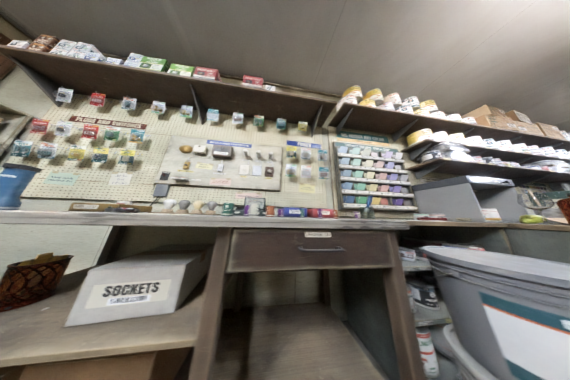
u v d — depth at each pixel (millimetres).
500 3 740
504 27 831
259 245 310
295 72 1126
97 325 289
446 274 371
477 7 756
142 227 730
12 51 659
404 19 809
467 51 954
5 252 615
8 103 817
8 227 643
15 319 298
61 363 272
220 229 323
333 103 906
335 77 1157
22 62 707
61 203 705
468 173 1197
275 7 777
